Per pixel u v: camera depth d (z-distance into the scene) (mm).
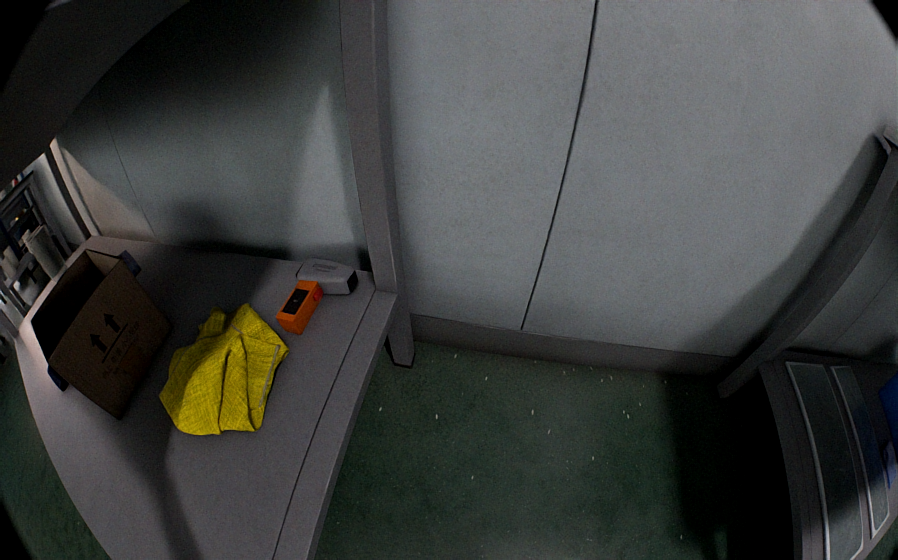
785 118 202
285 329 418
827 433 284
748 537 325
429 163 400
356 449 533
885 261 211
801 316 355
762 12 118
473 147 373
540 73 285
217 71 292
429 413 600
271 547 213
